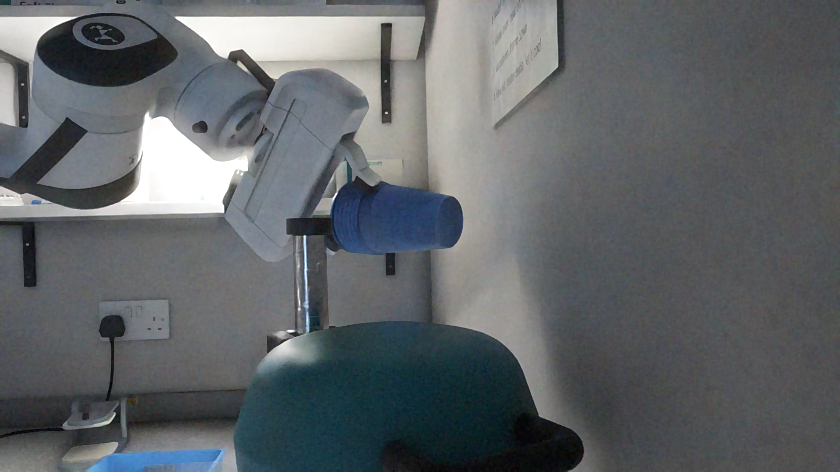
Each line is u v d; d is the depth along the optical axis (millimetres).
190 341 1328
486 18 604
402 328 343
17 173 539
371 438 263
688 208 220
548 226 403
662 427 245
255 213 606
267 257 614
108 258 1315
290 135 559
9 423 1291
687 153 220
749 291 185
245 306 1336
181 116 570
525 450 242
